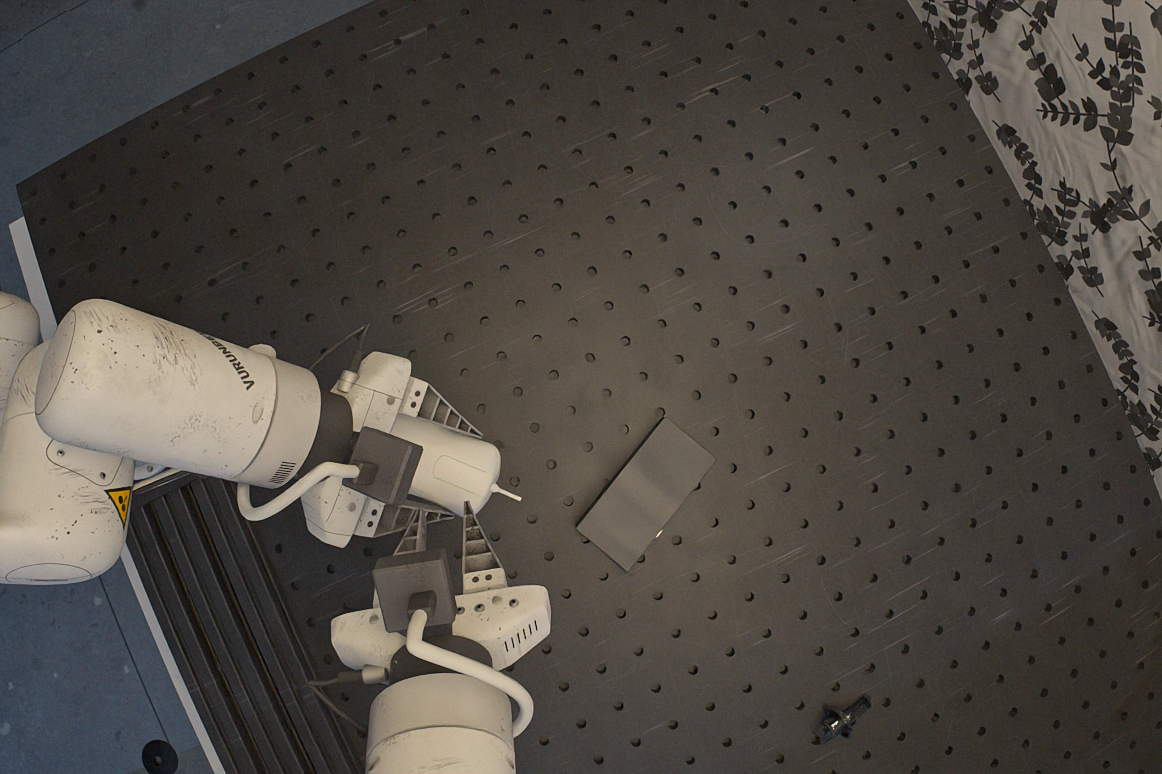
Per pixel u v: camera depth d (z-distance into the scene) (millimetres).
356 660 382
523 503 843
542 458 848
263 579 798
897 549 833
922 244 870
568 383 856
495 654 378
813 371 855
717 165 882
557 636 827
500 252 873
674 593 831
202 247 887
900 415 849
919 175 879
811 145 883
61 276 876
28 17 1696
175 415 322
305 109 894
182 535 809
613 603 830
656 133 887
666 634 826
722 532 837
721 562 834
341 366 861
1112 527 832
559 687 827
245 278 873
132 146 893
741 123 887
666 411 852
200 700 783
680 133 886
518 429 851
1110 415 846
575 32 901
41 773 1503
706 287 866
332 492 415
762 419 850
